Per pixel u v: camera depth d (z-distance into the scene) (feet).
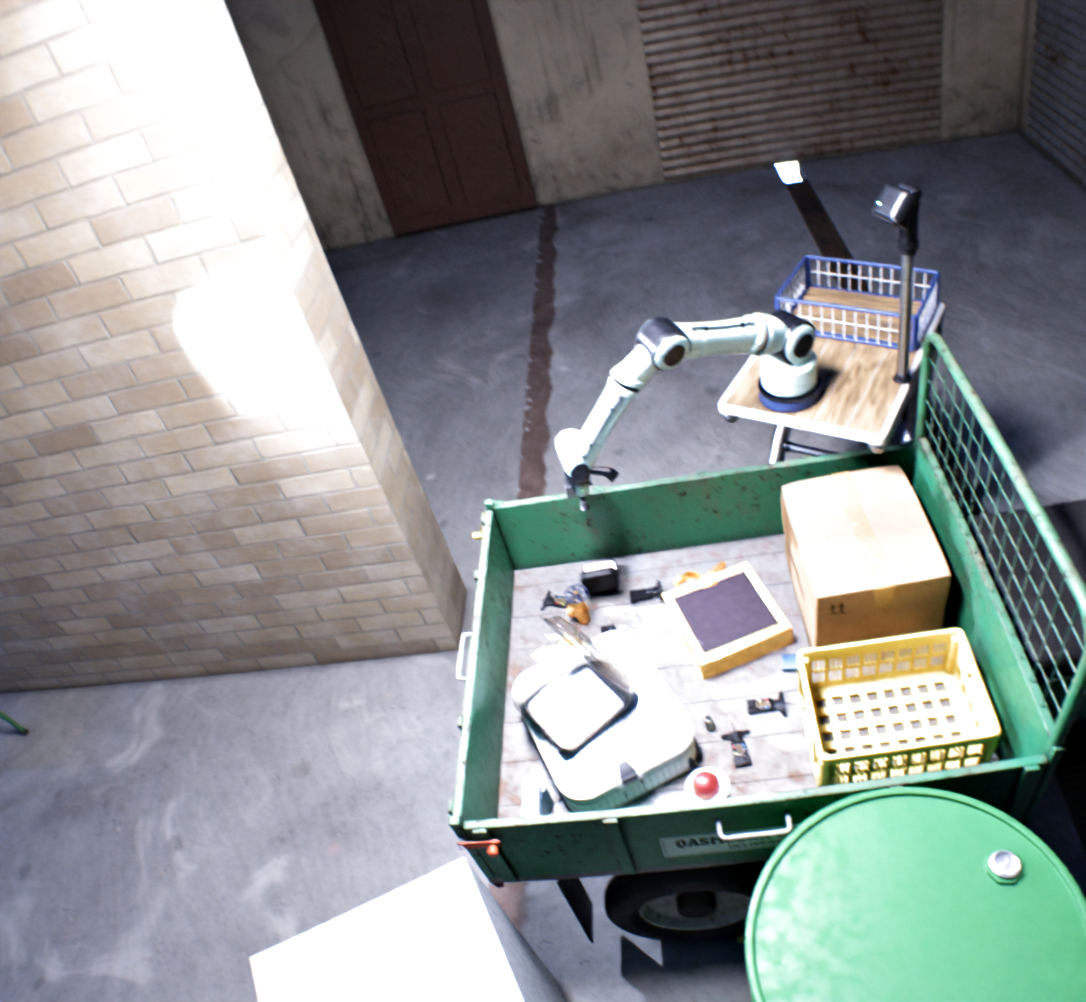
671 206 18.416
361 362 8.409
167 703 10.599
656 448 12.355
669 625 7.603
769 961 4.389
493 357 15.169
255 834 8.898
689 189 18.923
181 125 5.967
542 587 8.284
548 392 13.985
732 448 12.009
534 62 17.564
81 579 9.549
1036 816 7.284
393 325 16.921
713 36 17.096
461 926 4.976
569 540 8.217
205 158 6.153
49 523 8.907
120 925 8.310
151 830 9.168
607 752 6.290
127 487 8.519
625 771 6.177
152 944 8.090
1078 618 5.875
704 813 5.376
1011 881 4.364
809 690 6.761
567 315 15.734
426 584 9.481
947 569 6.353
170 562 9.306
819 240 15.992
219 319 7.147
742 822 5.472
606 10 16.793
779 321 6.846
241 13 16.716
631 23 16.970
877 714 6.491
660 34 17.098
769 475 7.622
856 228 16.072
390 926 5.056
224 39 6.173
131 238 6.599
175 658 10.578
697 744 6.666
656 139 18.723
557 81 17.847
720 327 6.537
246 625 10.059
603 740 6.371
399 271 18.817
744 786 6.308
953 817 4.747
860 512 6.979
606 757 6.262
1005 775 5.103
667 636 7.529
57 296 6.955
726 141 18.704
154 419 7.902
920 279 14.286
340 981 4.837
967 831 4.663
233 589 9.603
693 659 7.270
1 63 5.565
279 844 8.753
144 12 5.387
